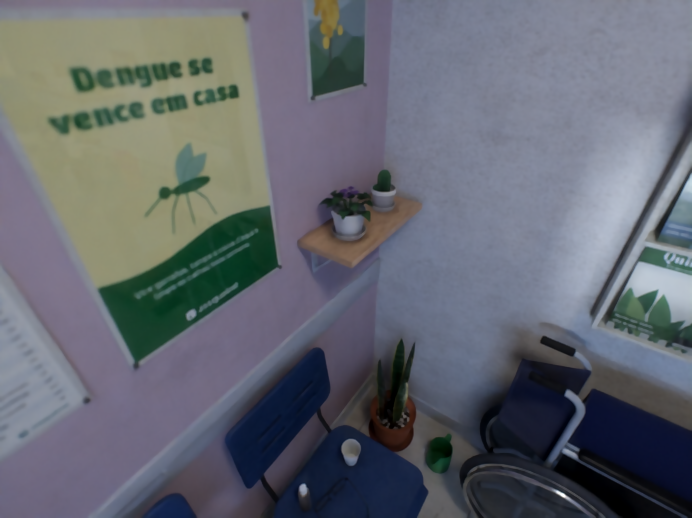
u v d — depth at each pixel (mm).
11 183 495
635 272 1004
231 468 1180
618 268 1022
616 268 1058
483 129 1090
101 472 770
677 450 978
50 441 657
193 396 924
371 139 1224
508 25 935
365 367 1931
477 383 1611
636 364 1157
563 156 1002
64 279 588
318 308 1305
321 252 1027
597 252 1067
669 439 984
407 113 1206
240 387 1056
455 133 1145
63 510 725
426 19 1039
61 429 667
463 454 1765
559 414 1105
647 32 796
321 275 1247
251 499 1364
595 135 937
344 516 1179
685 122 828
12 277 530
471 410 1719
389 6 1063
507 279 1281
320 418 1418
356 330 1663
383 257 1582
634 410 1016
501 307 1350
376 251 1557
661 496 988
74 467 714
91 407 702
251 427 1059
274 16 751
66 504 726
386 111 1244
